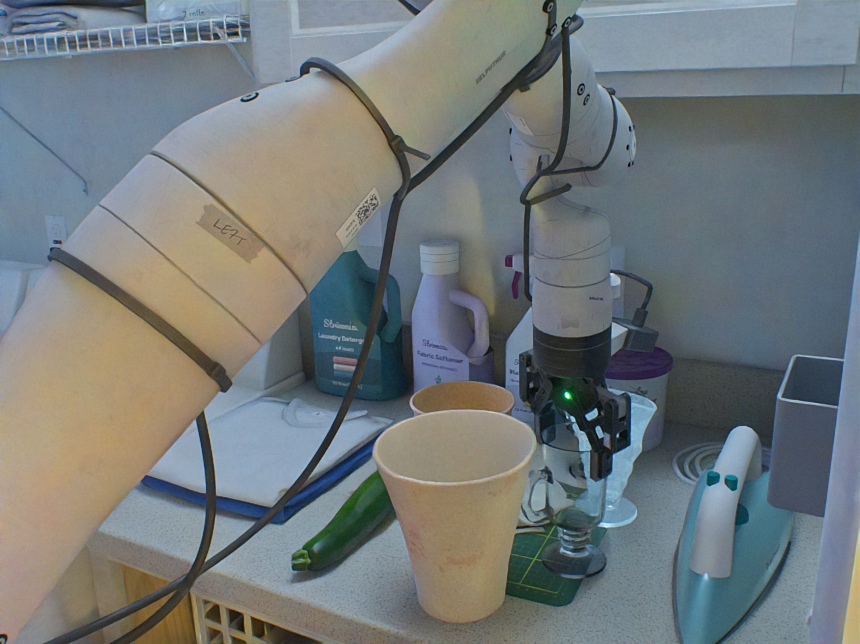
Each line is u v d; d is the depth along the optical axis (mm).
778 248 1111
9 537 297
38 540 304
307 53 1018
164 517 995
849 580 183
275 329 355
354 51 984
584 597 817
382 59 335
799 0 740
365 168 341
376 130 337
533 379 854
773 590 818
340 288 1314
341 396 1368
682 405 1216
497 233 1316
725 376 1173
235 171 318
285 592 841
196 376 325
